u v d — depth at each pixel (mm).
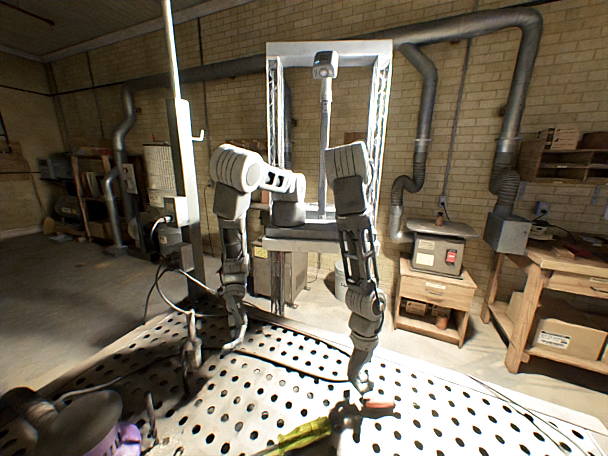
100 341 1730
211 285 2532
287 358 636
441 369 613
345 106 2211
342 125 2260
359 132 2199
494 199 1900
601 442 462
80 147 3406
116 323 1921
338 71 2169
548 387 1449
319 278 2720
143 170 3629
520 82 1555
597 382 1494
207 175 3113
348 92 2173
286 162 2394
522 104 1575
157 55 3010
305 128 2418
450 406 569
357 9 2001
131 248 3261
